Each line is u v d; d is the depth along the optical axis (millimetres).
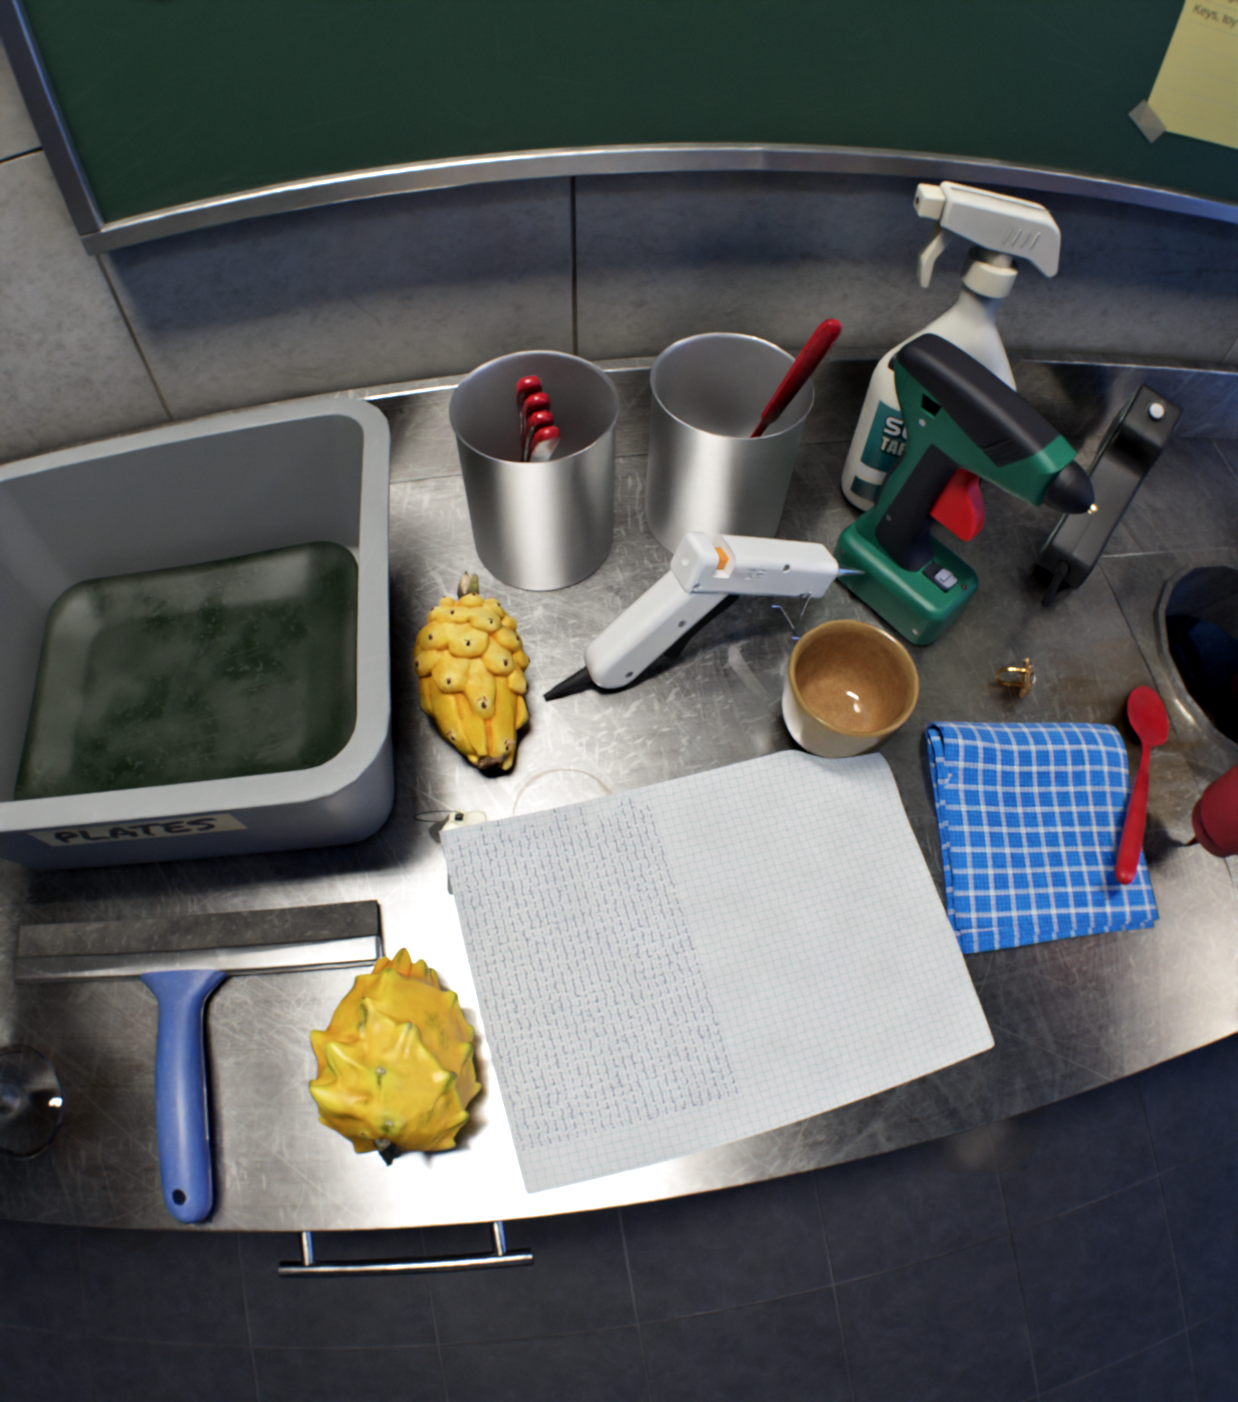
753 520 577
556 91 399
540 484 506
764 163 448
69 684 528
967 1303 1060
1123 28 369
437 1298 1062
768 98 416
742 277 548
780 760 538
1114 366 631
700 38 380
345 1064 371
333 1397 969
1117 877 460
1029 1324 1034
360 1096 369
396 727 548
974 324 491
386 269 499
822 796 532
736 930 489
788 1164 424
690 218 501
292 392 570
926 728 551
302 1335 1015
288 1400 959
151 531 554
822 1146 429
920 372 452
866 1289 1079
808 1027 461
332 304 513
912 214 511
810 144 445
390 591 599
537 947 481
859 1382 1003
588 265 524
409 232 478
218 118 370
